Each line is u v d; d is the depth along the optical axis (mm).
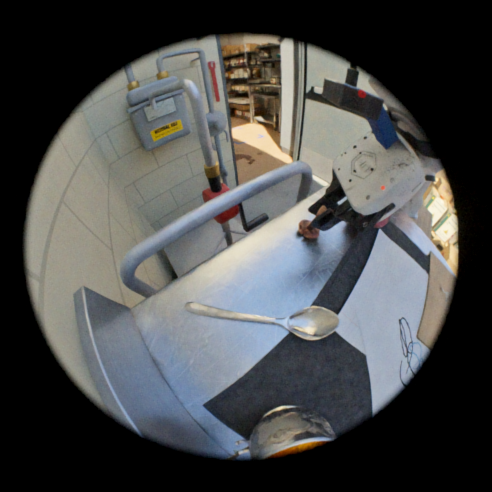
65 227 186
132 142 711
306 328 178
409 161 88
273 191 1597
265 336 186
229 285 225
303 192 350
